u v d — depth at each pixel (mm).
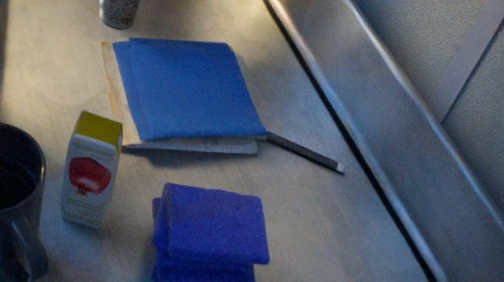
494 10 723
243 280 679
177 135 767
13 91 763
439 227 787
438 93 805
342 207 809
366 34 860
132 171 745
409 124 811
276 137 838
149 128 762
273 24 991
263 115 865
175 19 929
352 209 812
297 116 884
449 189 767
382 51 841
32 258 528
